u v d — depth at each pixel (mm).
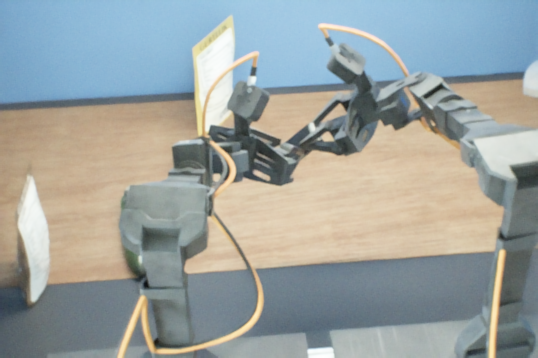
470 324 1667
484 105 2429
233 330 1532
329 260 2073
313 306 1989
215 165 1777
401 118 1814
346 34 2422
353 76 1806
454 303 1997
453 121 1661
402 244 2106
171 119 2385
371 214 2167
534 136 1537
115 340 1928
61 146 2315
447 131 1743
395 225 2144
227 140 1800
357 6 2387
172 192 1444
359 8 2390
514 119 2393
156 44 2386
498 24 2449
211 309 1982
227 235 1535
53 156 2291
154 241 1422
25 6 2306
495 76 2511
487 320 1647
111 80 2423
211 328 1949
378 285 2028
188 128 2362
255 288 1518
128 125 2369
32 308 1982
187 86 2451
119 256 2077
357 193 2212
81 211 2168
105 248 2093
